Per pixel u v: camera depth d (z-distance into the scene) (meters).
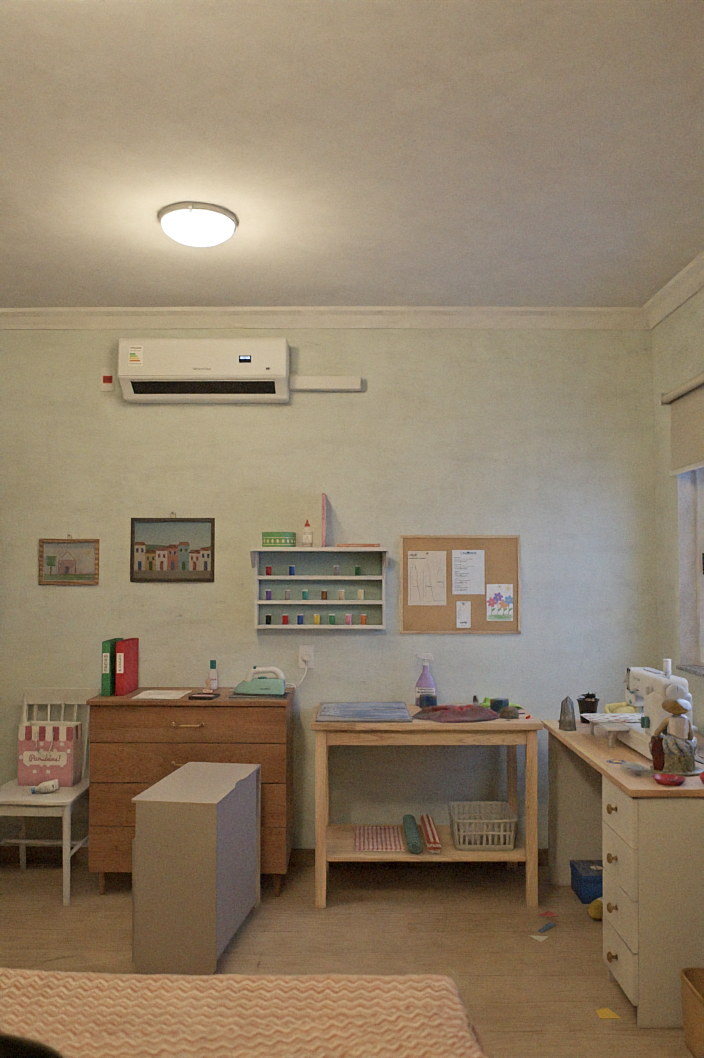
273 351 4.141
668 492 4.121
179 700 3.798
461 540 4.284
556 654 4.269
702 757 3.161
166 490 4.314
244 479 4.315
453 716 3.755
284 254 3.570
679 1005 2.686
